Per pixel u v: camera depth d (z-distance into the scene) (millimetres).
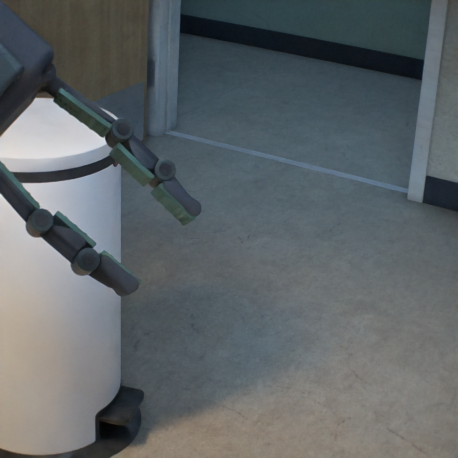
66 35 3270
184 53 5019
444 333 2684
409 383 2459
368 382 2456
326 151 3875
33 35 662
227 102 4350
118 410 2166
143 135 3831
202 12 5285
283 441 2227
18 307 1953
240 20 5192
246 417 2302
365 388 2431
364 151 3897
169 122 3959
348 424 2295
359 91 4598
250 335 2629
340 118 4237
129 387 2247
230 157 3765
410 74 4837
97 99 3514
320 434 2256
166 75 3869
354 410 2346
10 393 2043
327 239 3173
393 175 3689
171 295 2799
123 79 3620
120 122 689
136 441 2199
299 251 3086
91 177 1899
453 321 2745
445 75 3279
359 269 2998
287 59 5016
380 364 2532
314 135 4030
